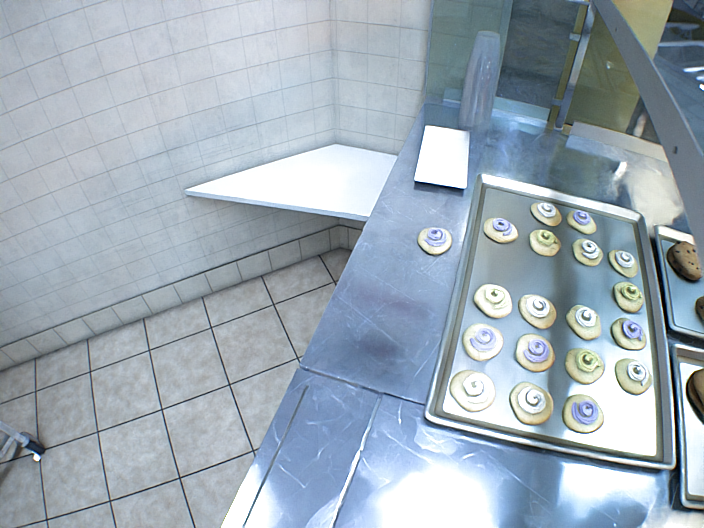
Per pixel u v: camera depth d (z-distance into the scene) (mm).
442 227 957
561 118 1222
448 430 651
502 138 1206
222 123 1406
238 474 1406
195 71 1232
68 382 1618
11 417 1480
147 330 1812
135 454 1432
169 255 1695
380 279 860
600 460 597
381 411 677
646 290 822
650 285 822
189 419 1542
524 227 952
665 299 784
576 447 611
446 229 952
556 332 764
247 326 1834
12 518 1193
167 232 1612
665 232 926
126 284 1687
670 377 660
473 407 665
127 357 1716
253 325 1838
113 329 1810
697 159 336
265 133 1514
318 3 1247
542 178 1081
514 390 683
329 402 688
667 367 675
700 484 540
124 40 1057
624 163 1142
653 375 689
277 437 647
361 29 1300
